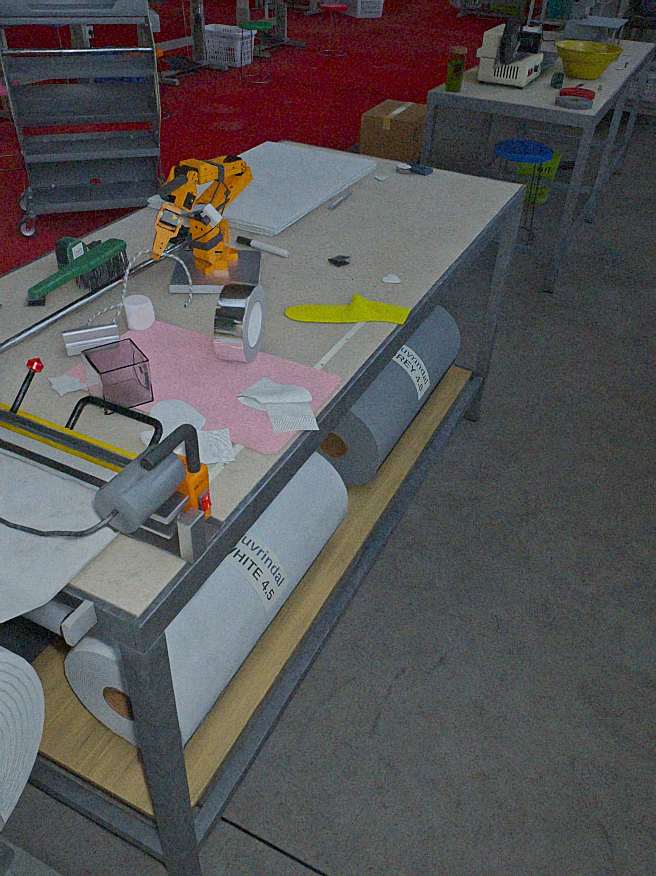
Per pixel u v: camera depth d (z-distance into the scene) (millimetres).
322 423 1138
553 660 1769
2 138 4962
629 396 2716
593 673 1744
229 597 1337
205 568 912
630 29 6175
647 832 1452
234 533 960
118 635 839
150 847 1220
